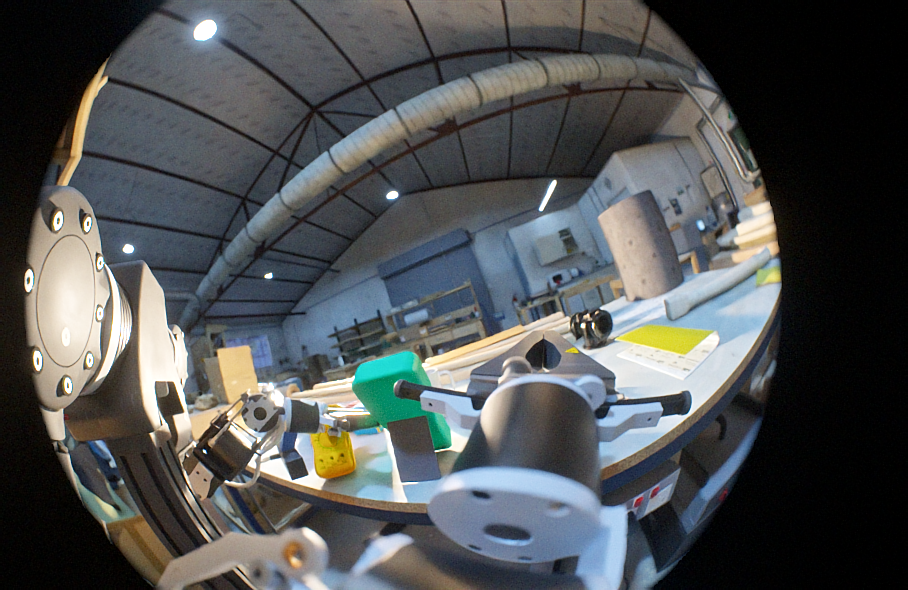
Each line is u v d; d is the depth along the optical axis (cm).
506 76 135.0
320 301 887.3
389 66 248.6
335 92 296.9
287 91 263.0
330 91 292.1
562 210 437.1
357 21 149.9
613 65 78.2
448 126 216.8
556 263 447.7
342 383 108.7
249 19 86.9
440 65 244.8
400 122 179.9
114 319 5.9
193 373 489.8
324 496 28.0
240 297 666.0
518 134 407.0
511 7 100.2
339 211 657.0
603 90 129.4
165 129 153.5
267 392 74.4
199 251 411.9
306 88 271.7
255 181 377.5
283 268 709.7
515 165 542.6
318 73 242.9
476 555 52.4
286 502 90.7
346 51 206.6
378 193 691.7
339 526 90.5
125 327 7.5
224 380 88.2
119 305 6.7
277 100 267.6
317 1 98.6
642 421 5.1
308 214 296.2
